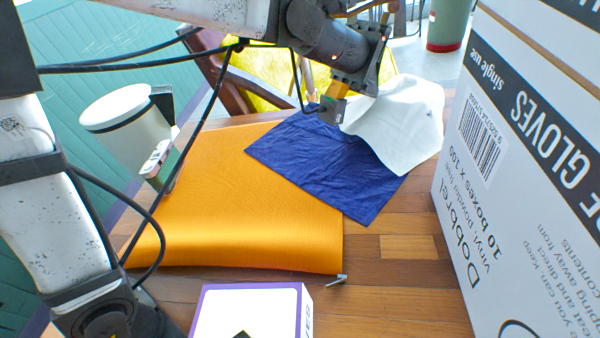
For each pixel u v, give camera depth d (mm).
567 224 142
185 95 2378
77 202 211
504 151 199
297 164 521
